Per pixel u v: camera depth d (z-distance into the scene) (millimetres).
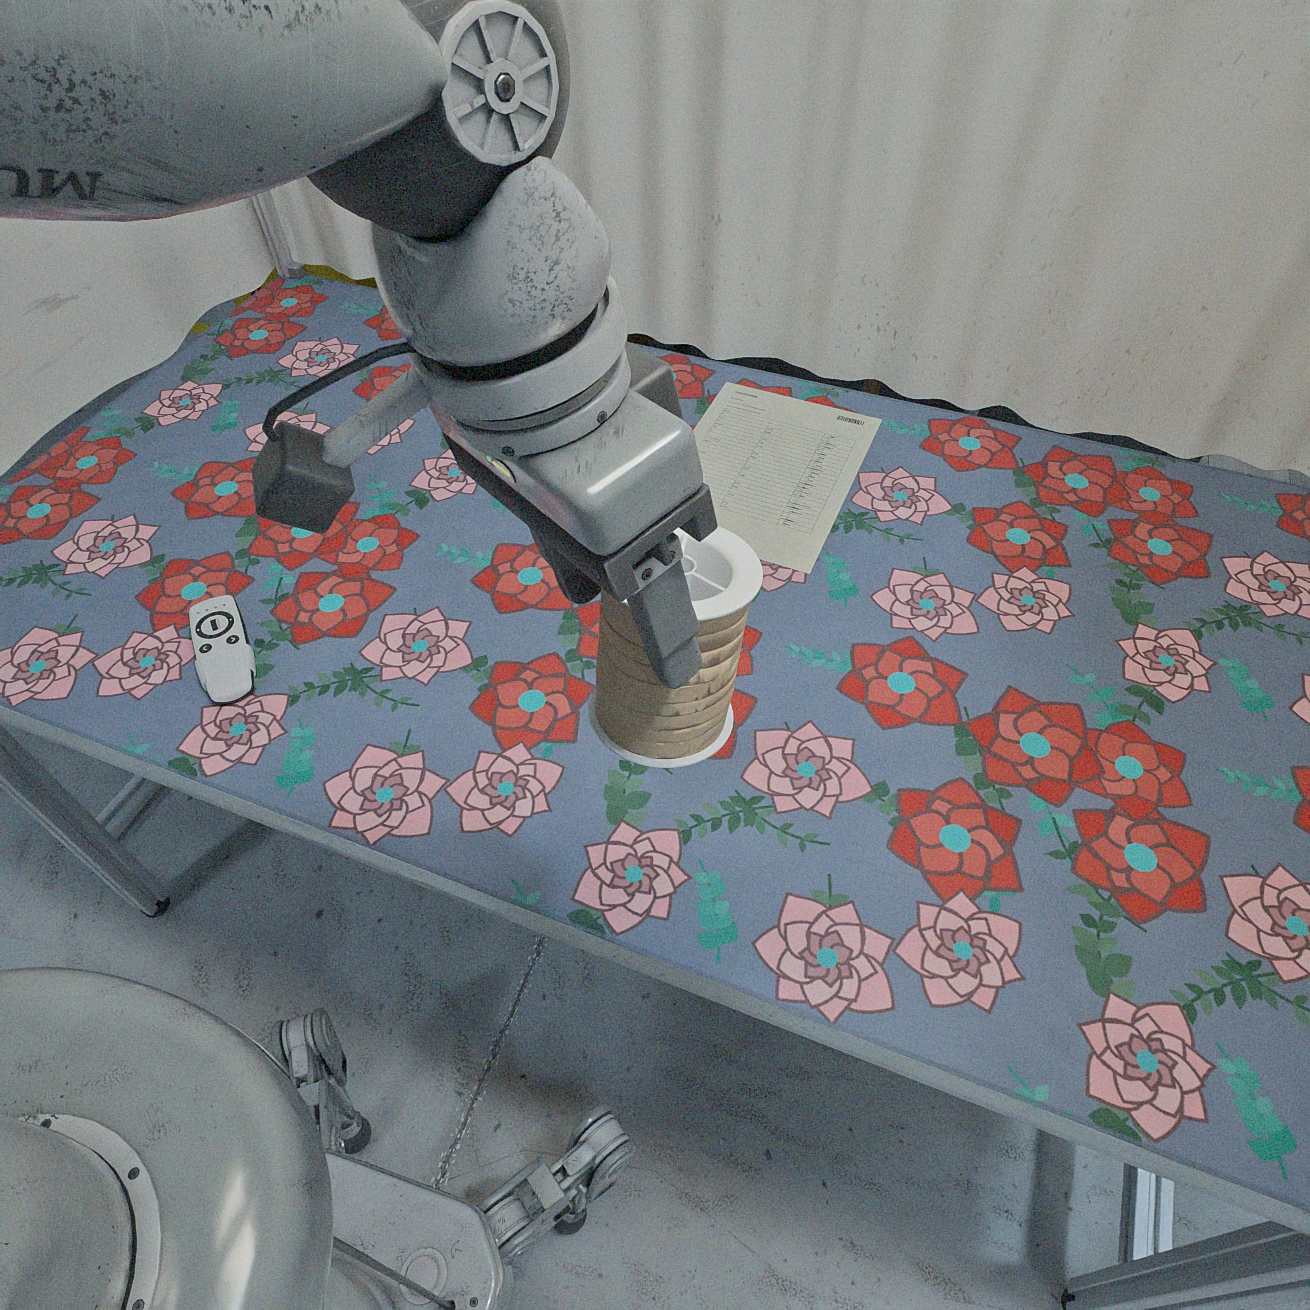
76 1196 421
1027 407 1114
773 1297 1128
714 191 1055
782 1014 676
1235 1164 600
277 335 1262
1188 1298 853
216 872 1503
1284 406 1006
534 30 205
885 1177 1211
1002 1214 1183
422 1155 1232
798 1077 1293
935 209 989
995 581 947
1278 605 922
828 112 966
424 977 1388
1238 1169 598
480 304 240
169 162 175
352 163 211
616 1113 1264
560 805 778
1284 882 728
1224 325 961
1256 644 889
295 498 279
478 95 204
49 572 964
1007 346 1078
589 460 281
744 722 833
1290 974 681
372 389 1177
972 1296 1127
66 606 932
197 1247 458
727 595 390
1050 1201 1192
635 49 991
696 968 687
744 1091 1281
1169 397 1041
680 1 937
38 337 1078
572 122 1070
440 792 787
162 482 1059
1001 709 840
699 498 303
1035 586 942
